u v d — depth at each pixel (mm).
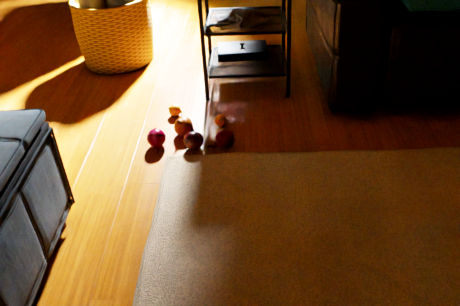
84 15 2262
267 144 1871
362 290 1272
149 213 1579
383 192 1596
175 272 1358
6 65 2649
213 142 1901
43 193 1318
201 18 1959
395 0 1909
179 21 3045
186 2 3358
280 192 1625
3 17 3386
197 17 3088
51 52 2757
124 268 1387
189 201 1609
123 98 2237
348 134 1900
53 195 1387
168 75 2410
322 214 1526
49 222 1346
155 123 2039
